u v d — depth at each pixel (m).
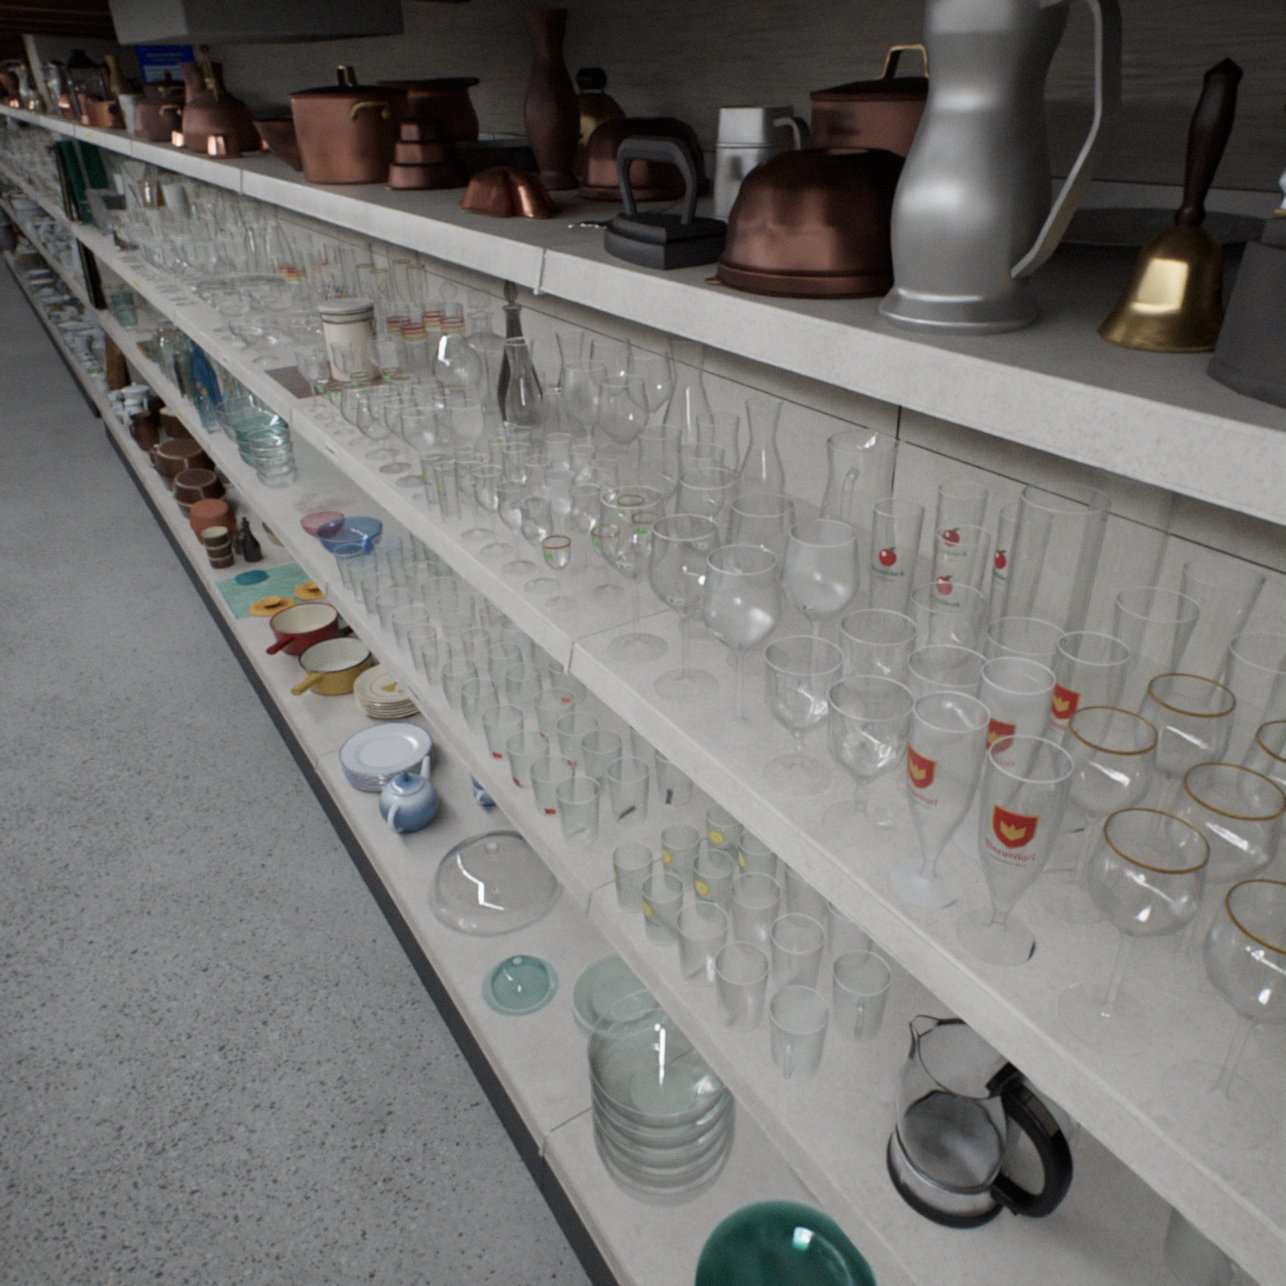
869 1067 1.279
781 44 1.567
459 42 2.451
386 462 1.981
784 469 1.772
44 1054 2.125
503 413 2.243
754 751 1.116
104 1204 1.841
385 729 2.733
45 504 4.870
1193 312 0.643
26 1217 1.827
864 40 1.432
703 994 1.385
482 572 1.559
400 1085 2.030
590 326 2.203
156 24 1.714
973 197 0.665
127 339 4.961
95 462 5.386
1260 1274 0.669
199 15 1.564
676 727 1.162
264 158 2.349
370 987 2.248
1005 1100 1.023
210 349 2.954
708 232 0.982
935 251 0.689
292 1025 2.166
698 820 1.703
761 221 0.839
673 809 1.730
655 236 0.967
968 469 1.423
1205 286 0.639
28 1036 2.167
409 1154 1.902
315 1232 1.783
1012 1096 1.016
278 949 2.354
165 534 4.456
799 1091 1.252
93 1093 2.040
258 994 2.241
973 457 1.409
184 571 4.172
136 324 5.256
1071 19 1.177
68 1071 2.087
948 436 1.436
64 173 5.261
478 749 1.899
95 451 5.544
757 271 0.845
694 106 1.782
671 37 1.782
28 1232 1.804
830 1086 1.257
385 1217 1.801
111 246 4.582
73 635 3.716
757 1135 1.740
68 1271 1.743
